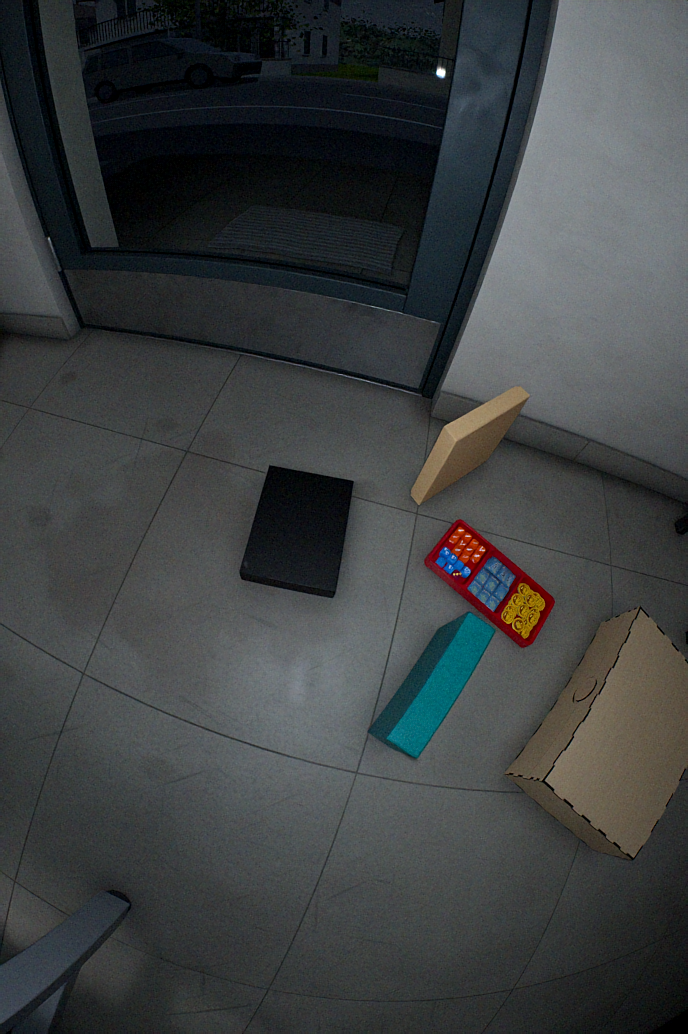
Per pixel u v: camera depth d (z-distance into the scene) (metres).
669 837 0.310
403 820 0.435
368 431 0.804
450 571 0.632
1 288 0.853
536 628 0.574
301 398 0.847
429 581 0.641
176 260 0.736
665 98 0.182
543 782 0.366
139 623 0.594
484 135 0.387
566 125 0.298
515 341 0.616
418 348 0.757
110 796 0.440
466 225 0.519
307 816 0.444
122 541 0.668
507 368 0.669
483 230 0.513
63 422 0.808
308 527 0.645
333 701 0.540
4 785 0.418
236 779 0.473
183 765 0.480
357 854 0.408
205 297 0.802
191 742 0.500
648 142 0.251
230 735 0.509
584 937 0.229
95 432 0.794
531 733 0.494
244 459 0.763
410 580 0.642
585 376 0.609
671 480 0.689
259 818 0.441
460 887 0.359
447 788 0.459
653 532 0.681
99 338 0.960
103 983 0.216
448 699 0.429
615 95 0.225
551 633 0.583
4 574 0.620
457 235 0.539
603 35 0.160
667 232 0.336
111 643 0.573
